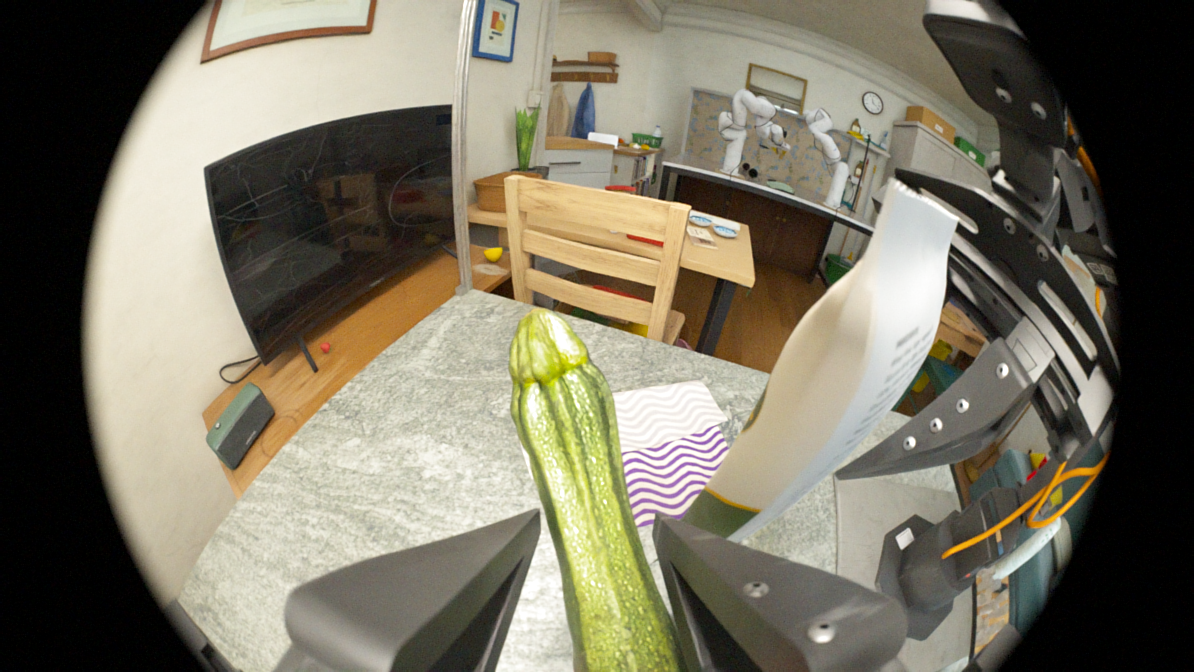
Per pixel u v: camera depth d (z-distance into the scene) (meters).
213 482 0.349
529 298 0.912
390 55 0.557
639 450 0.421
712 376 0.555
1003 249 0.052
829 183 2.311
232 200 0.275
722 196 2.869
